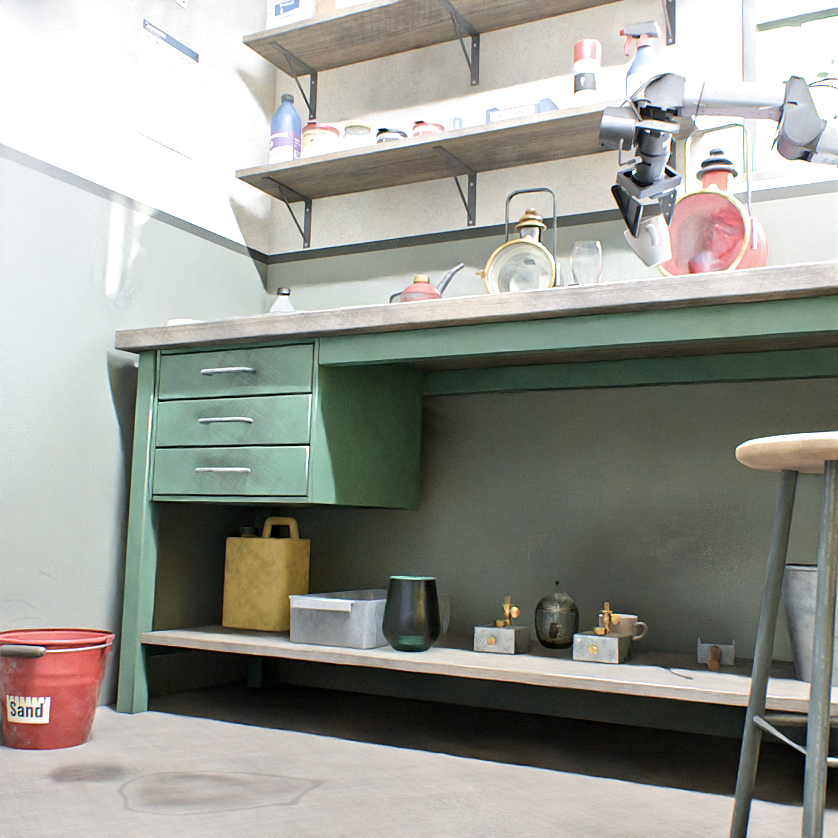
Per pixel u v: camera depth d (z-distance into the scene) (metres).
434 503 2.559
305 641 2.113
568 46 2.530
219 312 2.716
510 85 2.598
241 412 2.166
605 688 1.721
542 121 2.274
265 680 2.637
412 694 2.525
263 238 2.901
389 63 2.791
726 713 2.158
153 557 2.285
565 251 2.467
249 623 2.370
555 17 2.558
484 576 2.468
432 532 2.552
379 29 2.647
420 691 2.515
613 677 1.747
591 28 2.506
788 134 1.690
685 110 1.767
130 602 2.252
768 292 1.621
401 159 2.530
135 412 2.426
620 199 1.861
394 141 2.461
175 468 2.237
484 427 2.517
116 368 2.375
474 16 2.566
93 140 2.333
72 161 2.275
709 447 2.242
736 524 2.194
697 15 2.376
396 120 2.757
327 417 2.112
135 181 2.450
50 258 2.211
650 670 1.852
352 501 2.189
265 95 2.931
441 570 2.527
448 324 1.936
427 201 2.677
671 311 1.740
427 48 2.736
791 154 1.739
